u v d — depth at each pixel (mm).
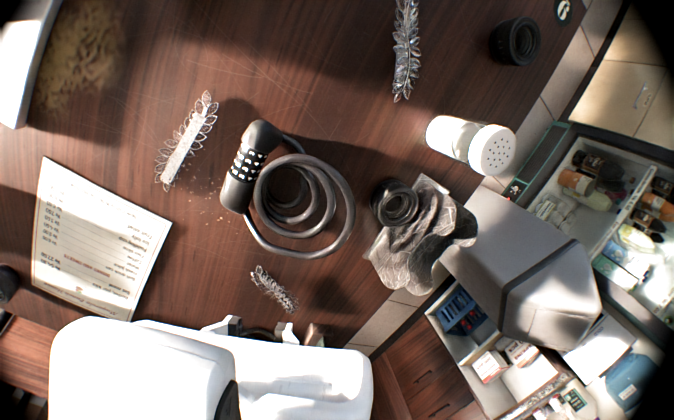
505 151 184
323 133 234
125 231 233
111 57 161
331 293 345
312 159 192
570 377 792
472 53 223
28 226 202
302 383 140
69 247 225
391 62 214
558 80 1069
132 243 241
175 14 160
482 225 987
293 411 106
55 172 187
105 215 220
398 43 201
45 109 161
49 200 196
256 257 287
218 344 164
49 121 167
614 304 790
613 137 827
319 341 358
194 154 217
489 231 947
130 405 53
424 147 264
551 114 1165
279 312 342
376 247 311
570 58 1017
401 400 1429
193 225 250
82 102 170
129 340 62
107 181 207
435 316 1628
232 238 268
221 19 170
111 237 232
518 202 1180
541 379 1133
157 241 247
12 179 176
